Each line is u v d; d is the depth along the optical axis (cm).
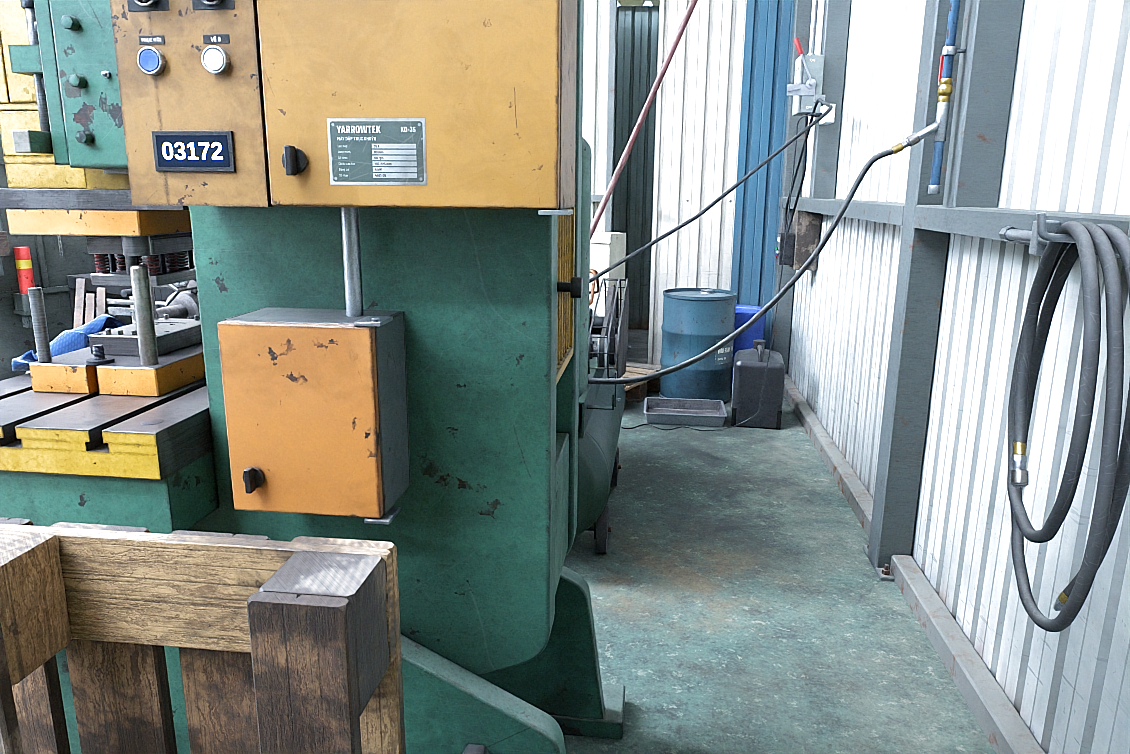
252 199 88.7
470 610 115.8
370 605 71.8
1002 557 175.1
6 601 72.9
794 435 368.3
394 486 105.1
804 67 343.3
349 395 97.0
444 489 111.9
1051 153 159.0
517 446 109.2
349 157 86.3
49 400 116.7
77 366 119.5
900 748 161.6
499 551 113.1
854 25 332.6
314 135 86.2
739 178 459.5
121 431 102.5
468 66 82.6
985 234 165.7
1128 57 133.6
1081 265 105.0
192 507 110.8
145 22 85.6
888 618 211.0
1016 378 131.3
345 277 100.4
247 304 109.2
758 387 373.5
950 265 212.7
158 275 125.6
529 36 81.2
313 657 67.2
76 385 120.3
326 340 95.7
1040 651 156.5
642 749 160.7
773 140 453.2
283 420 98.8
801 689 180.6
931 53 204.0
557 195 84.7
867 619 210.4
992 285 185.3
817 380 382.7
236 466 101.0
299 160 86.3
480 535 112.9
